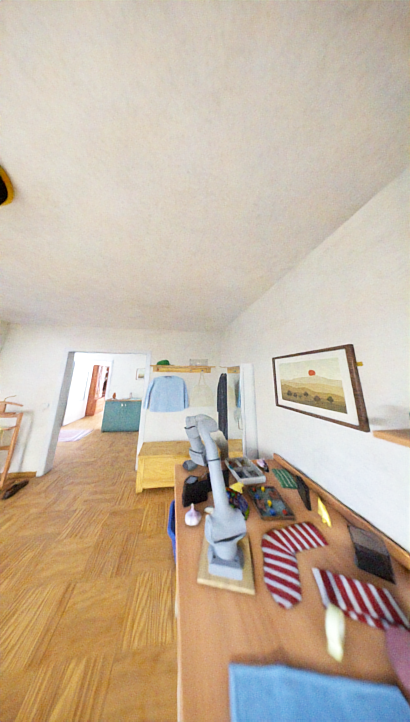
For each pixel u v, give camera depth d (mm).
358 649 344
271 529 611
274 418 1207
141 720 606
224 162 563
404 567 494
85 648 763
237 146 523
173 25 344
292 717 272
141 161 564
